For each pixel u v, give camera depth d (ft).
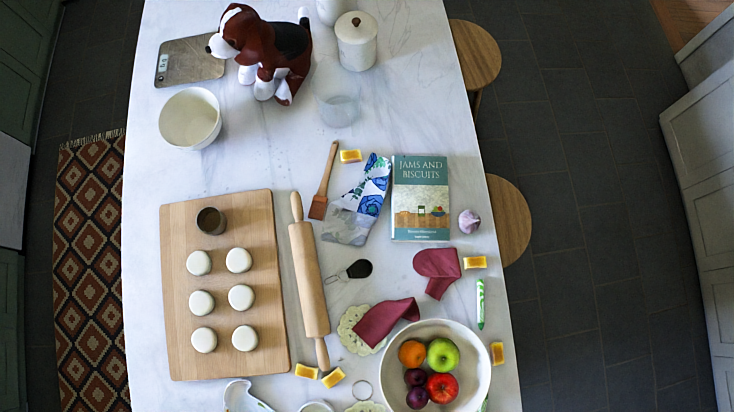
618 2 7.531
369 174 3.413
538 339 5.969
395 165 3.322
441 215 3.228
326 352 2.982
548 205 6.453
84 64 7.119
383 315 3.119
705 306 6.001
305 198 3.370
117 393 5.706
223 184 3.396
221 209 3.273
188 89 3.259
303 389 3.027
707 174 5.537
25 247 6.247
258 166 3.433
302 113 3.545
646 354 5.877
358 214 3.318
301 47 3.310
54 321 5.951
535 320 6.036
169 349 3.012
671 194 6.516
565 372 5.845
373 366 3.071
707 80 5.165
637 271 6.200
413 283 3.217
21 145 6.039
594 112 6.859
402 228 3.204
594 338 5.959
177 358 2.997
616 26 7.359
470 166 3.438
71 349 5.844
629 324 5.999
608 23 7.368
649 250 6.281
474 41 4.749
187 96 3.324
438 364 2.838
